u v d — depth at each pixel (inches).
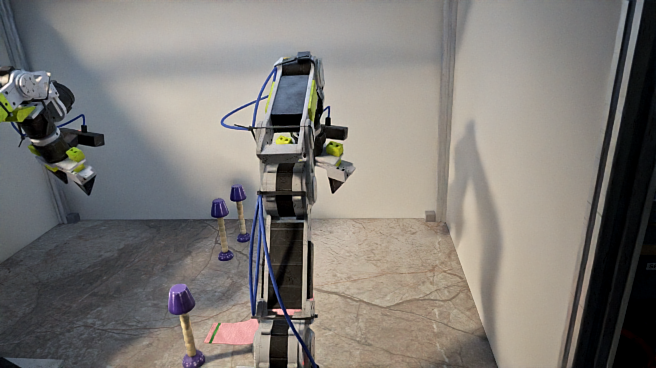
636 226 13.82
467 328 33.88
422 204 51.52
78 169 37.55
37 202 52.51
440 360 30.94
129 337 34.92
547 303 21.30
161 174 53.34
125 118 51.10
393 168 50.23
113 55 48.48
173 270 44.06
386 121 48.30
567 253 19.03
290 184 24.91
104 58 48.70
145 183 54.00
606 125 13.53
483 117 33.08
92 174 37.37
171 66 48.32
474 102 35.91
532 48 22.82
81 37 48.07
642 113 12.80
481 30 33.28
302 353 22.89
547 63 20.91
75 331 35.93
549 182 20.88
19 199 49.81
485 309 33.23
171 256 46.72
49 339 35.16
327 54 46.26
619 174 13.26
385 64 46.07
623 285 14.63
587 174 17.16
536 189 22.56
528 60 23.43
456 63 43.23
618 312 15.08
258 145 24.02
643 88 12.54
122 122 51.32
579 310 15.46
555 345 20.40
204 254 46.76
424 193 50.99
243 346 33.31
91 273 44.31
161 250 48.07
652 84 12.39
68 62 49.26
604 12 15.71
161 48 47.69
